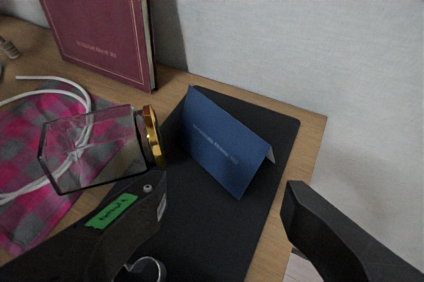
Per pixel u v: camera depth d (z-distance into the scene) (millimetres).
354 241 81
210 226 201
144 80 290
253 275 179
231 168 205
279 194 218
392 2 172
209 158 223
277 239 194
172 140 257
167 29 303
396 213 379
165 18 290
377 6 179
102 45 288
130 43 262
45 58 366
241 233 196
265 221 201
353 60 220
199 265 183
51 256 69
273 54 257
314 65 244
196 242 193
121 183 228
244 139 182
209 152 220
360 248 78
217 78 332
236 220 203
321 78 252
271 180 224
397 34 187
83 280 63
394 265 72
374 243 81
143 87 299
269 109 279
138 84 300
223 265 182
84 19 275
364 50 208
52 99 306
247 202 212
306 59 243
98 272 75
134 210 96
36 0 394
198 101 207
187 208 211
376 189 355
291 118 269
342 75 237
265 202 211
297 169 232
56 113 291
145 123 189
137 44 258
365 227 467
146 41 257
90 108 285
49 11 298
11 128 278
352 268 77
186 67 345
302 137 256
